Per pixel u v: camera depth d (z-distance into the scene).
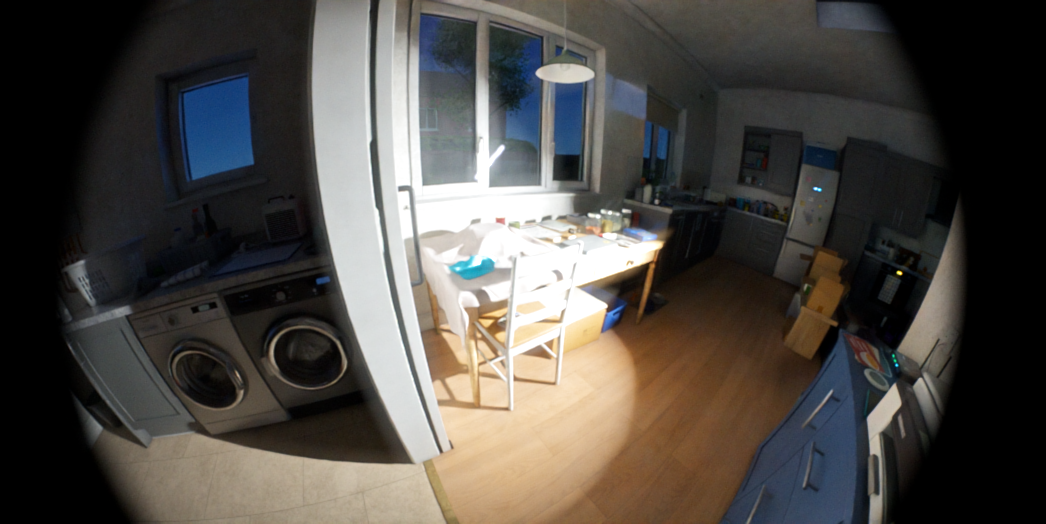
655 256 1.715
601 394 1.350
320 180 0.456
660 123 2.725
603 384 1.421
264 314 0.806
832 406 0.349
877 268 1.366
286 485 0.684
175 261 0.637
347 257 0.548
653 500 0.751
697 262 3.313
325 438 0.970
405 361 0.737
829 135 1.829
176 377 0.551
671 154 3.185
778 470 0.441
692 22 1.631
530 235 1.685
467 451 1.032
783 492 0.329
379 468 0.892
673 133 3.052
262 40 0.685
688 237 2.668
